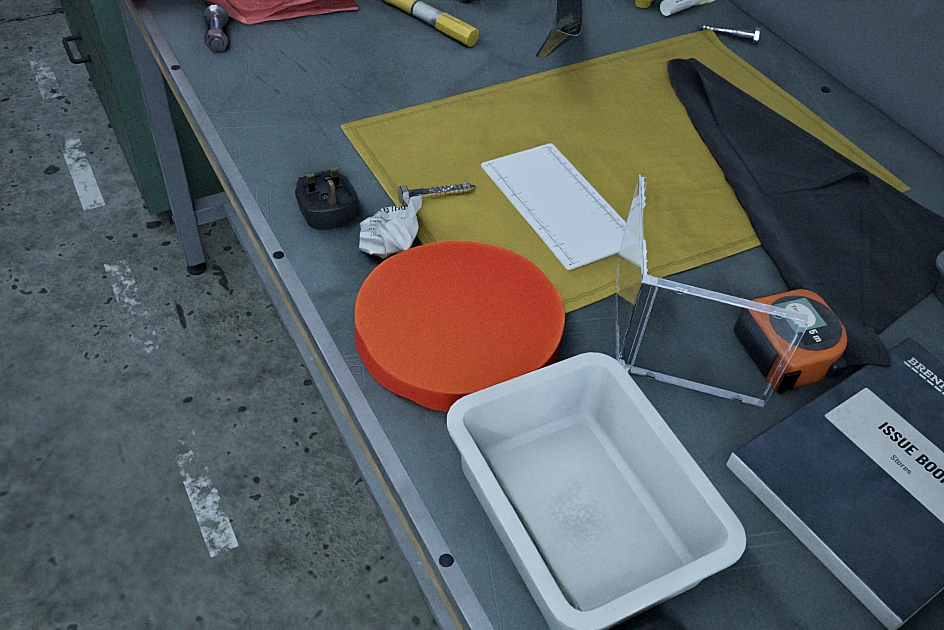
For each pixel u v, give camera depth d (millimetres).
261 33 983
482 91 933
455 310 680
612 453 628
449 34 995
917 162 903
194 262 1927
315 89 917
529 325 674
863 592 562
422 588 1309
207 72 924
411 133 874
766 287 762
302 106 895
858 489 606
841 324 686
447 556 570
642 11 1077
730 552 521
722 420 661
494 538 582
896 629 552
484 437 611
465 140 872
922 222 834
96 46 1803
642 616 553
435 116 896
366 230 765
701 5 1097
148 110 1622
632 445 607
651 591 500
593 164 860
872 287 769
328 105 899
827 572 582
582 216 799
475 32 985
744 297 752
